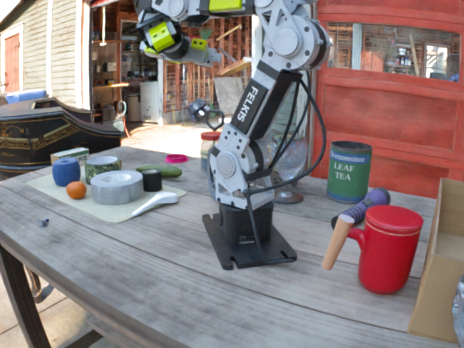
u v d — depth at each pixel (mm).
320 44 479
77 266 542
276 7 479
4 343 1229
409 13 2303
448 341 366
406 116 2558
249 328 425
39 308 1528
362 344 387
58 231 660
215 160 625
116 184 804
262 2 486
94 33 4813
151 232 681
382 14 2415
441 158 2480
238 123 572
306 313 454
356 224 731
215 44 8012
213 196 855
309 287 514
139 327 433
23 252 591
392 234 444
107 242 631
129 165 1142
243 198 606
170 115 7009
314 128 2968
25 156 1335
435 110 2424
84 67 4162
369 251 474
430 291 369
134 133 6138
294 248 634
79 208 772
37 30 4538
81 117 2320
